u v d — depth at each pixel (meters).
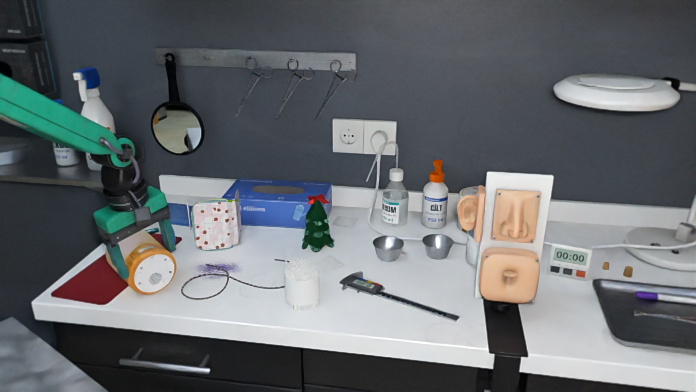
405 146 1.335
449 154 1.325
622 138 1.246
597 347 0.904
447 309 0.999
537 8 1.174
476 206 0.911
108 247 0.960
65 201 1.560
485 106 1.268
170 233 1.035
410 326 0.953
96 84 1.311
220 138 1.408
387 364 0.969
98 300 1.022
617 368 0.872
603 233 1.270
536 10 1.176
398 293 1.046
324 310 0.996
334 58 1.270
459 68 1.246
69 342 1.073
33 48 1.337
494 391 0.913
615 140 1.250
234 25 1.294
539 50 1.205
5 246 1.656
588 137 1.257
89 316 1.012
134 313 0.993
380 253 1.146
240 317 0.977
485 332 0.938
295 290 0.978
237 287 1.065
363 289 1.042
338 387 1.011
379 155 1.321
